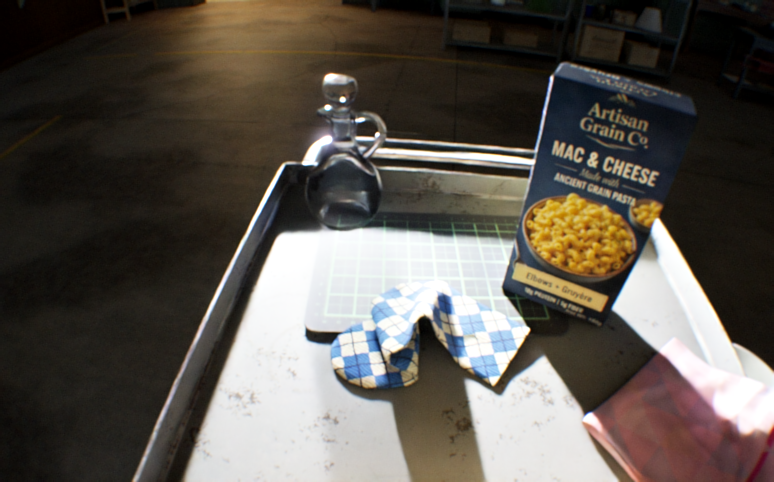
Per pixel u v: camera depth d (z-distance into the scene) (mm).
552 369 344
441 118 2707
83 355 1272
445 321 371
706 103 3385
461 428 305
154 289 1521
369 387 331
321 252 450
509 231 483
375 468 281
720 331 334
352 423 308
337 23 4884
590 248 336
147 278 1564
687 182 2218
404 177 536
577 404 317
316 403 320
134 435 1078
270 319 383
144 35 4845
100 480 965
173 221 1843
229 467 276
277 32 4555
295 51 3904
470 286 415
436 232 479
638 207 296
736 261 1686
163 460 270
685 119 246
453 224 490
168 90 3160
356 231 478
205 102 2926
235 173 2157
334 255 447
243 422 305
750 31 3364
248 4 6179
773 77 3675
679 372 330
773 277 1601
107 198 1985
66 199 1982
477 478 275
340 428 305
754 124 3107
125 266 1611
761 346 1311
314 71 3416
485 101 2970
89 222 1832
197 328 1391
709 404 303
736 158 2526
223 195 2002
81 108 2966
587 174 305
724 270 1639
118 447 1044
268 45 4108
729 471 256
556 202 331
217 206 1932
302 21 5002
